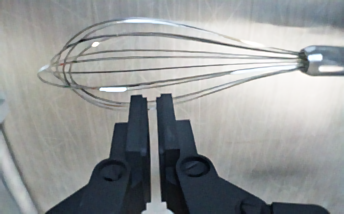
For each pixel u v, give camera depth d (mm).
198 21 198
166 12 193
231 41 208
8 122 231
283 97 239
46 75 211
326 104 248
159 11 192
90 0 184
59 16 187
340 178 312
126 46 205
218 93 232
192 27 143
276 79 229
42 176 269
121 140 103
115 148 99
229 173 285
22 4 179
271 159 280
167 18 196
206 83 226
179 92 229
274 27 204
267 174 292
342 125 264
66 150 253
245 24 202
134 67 214
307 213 75
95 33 197
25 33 191
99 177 82
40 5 181
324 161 291
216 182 78
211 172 81
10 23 185
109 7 188
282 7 196
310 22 203
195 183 78
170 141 90
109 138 249
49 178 271
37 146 248
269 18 200
